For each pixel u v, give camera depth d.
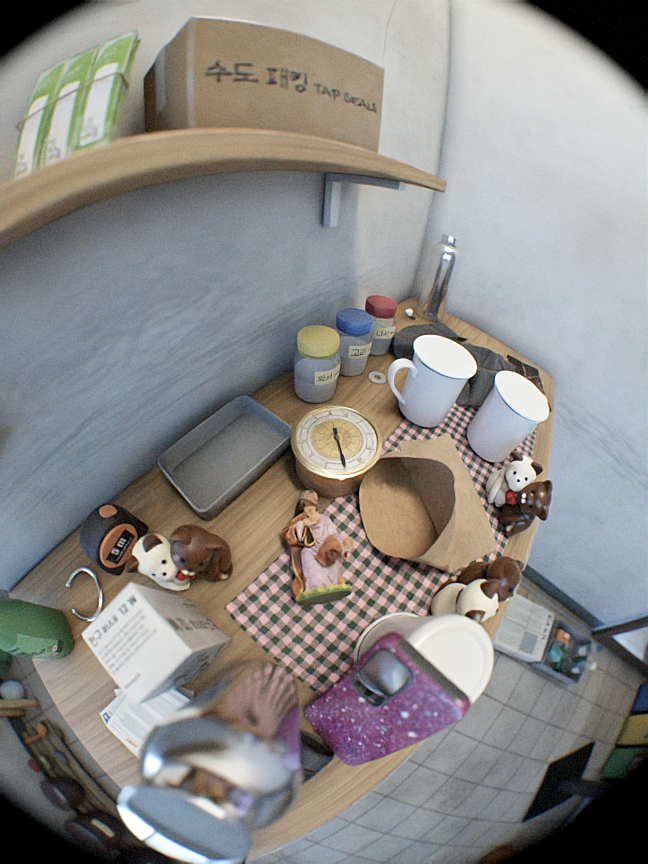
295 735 0.074
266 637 0.208
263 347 0.375
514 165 0.276
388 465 0.328
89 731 0.095
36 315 0.132
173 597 0.186
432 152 0.347
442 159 0.375
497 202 0.367
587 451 0.498
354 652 0.197
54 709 0.376
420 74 0.168
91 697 0.128
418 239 0.531
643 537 0.366
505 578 0.171
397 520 0.288
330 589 0.196
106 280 0.167
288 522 0.287
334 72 0.069
